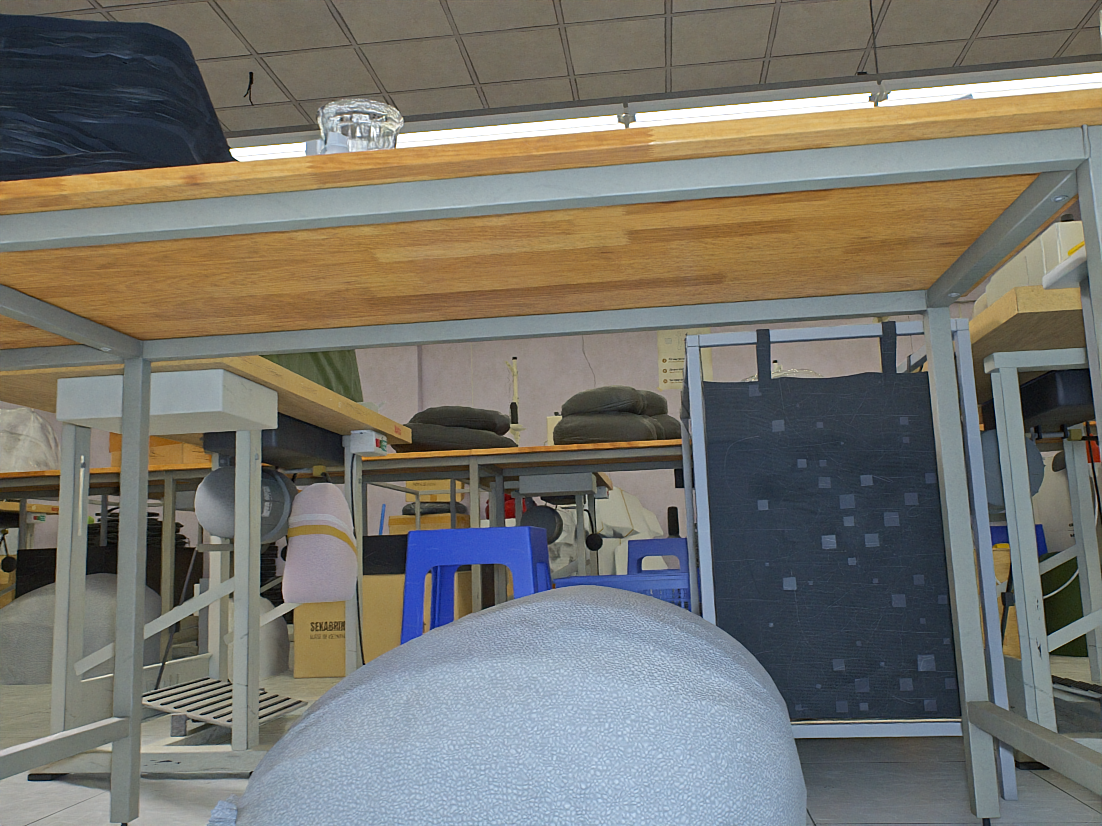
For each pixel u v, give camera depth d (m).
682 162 0.897
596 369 7.737
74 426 1.949
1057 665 3.000
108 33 1.036
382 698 1.033
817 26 5.613
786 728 1.016
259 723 2.064
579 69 6.008
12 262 1.127
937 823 1.351
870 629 1.536
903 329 1.575
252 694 1.848
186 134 1.087
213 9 5.224
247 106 6.324
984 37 5.802
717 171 0.892
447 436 3.522
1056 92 0.829
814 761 1.772
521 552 2.011
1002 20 5.620
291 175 0.906
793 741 1.043
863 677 1.528
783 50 5.869
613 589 1.178
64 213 0.966
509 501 7.275
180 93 1.087
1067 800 1.445
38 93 1.035
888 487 1.564
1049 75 4.469
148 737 2.289
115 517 7.201
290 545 2.282
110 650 1.897
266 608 3.558
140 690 1.462
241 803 1.095
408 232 1.073
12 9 5.157
